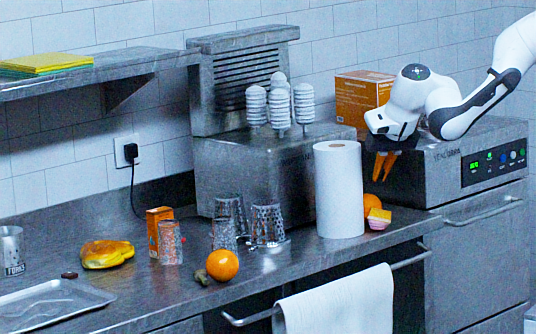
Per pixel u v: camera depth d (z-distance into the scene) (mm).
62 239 3556
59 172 3529
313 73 4125
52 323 2901
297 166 3487
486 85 3186
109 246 3297
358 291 3291
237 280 3142
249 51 3657
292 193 3488
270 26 3719
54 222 3531
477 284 3885
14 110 3408
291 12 4028
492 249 3913
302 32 4070
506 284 3985
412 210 3652
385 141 3362
